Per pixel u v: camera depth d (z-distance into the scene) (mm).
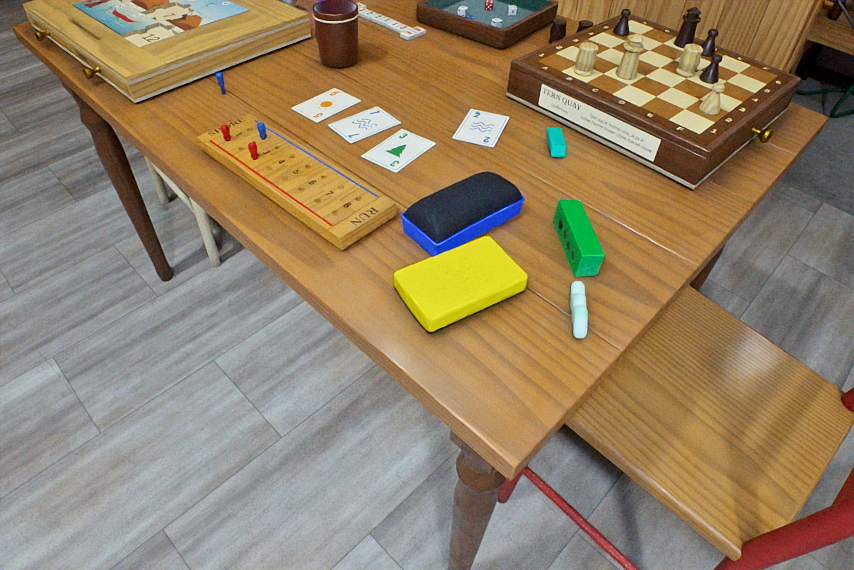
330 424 1291
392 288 587
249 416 1299
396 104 855
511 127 816
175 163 735
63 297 1539
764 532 702
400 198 693
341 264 610
